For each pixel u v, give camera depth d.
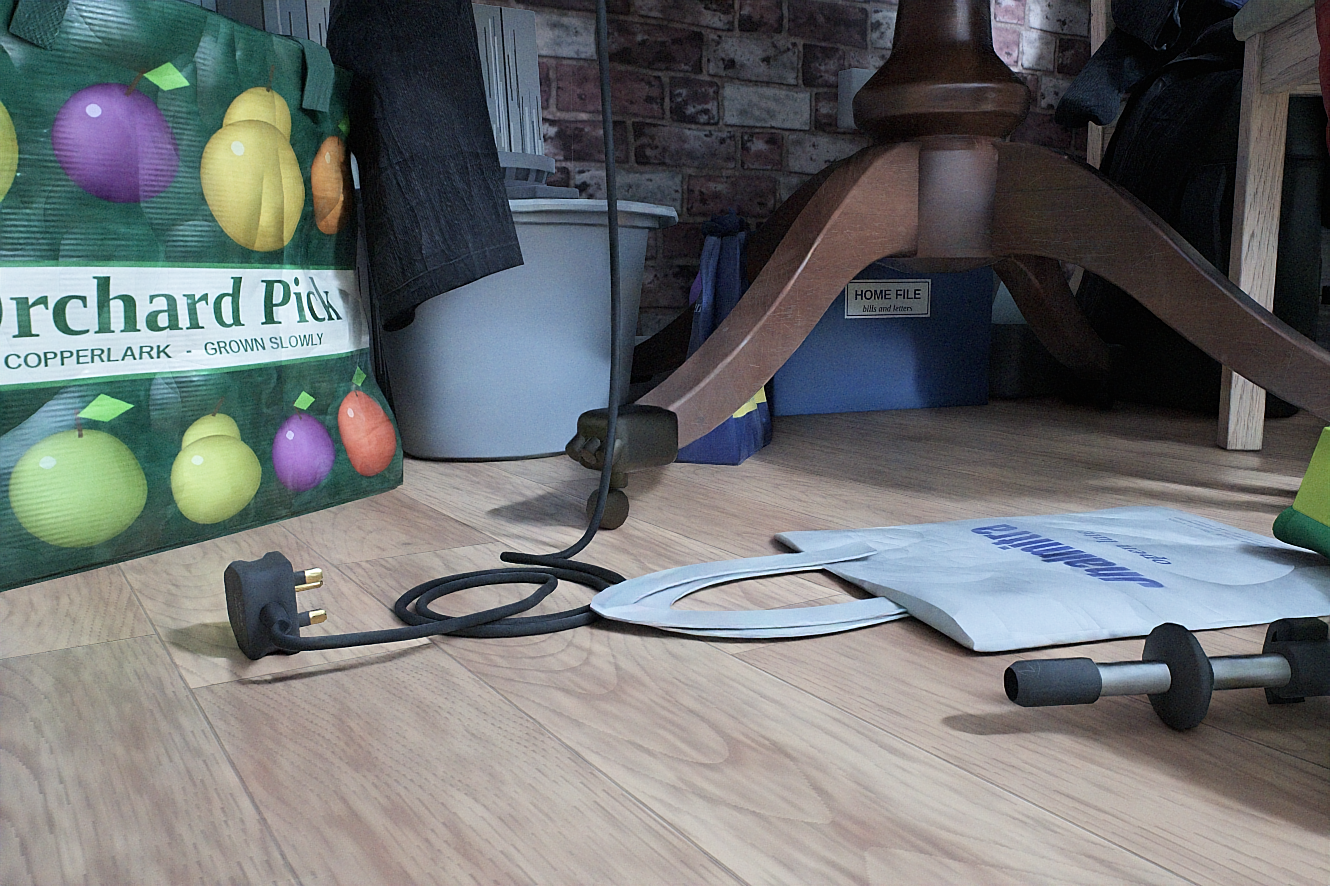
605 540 0.792
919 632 0.590
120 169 0.703
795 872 0.356
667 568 0.717
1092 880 0.351
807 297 0.949
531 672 0.534
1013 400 1.611
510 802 0.404
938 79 1.036
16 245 0.658
